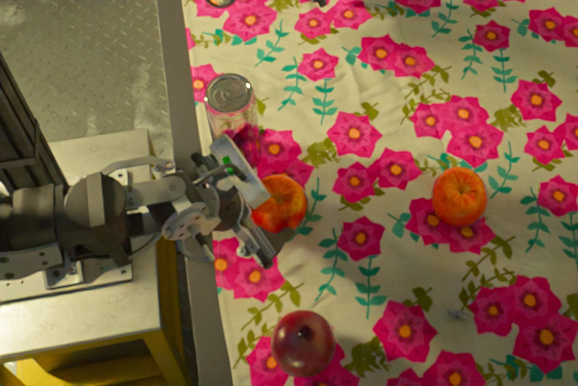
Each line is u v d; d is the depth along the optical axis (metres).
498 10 1.341
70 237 0.843
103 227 0.836
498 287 1.054
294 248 1.077
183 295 1.774
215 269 1.056
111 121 2.035
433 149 1.177
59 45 2.172
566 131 1.204
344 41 1.291
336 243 1.084
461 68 1.267
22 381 1.514
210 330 1.008
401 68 1.263
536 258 1.081
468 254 1.081
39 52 2.155
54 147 1.464
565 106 1.231
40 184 1.179
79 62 2.141
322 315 1.023
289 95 1.225
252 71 1.249
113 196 0.860
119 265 0.886
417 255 1.078
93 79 2.110
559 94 1.244
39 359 1.460
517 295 1.049
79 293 1.304
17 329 1.265
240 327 1.011
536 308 1.039
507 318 1.030
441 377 0.983
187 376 1.579
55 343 1.254
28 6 2.249
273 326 1.013
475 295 1.047
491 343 1.010
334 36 1.296
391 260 1.072
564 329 1.024
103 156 1.457
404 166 1.158
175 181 0.882
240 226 0.966
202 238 0.880
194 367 1.682
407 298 1.042
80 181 0.868
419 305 1.037
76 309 1.288
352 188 1.134
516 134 1.198
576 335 1.020
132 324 1.277
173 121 1.190
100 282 1.306
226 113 1.004
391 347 1.003
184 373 1.533
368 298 1.040
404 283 1.054
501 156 1.174
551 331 1.022
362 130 1.192
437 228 1.101
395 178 1.146
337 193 1.129
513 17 1.334
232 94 1.026
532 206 1.127
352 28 1.307
